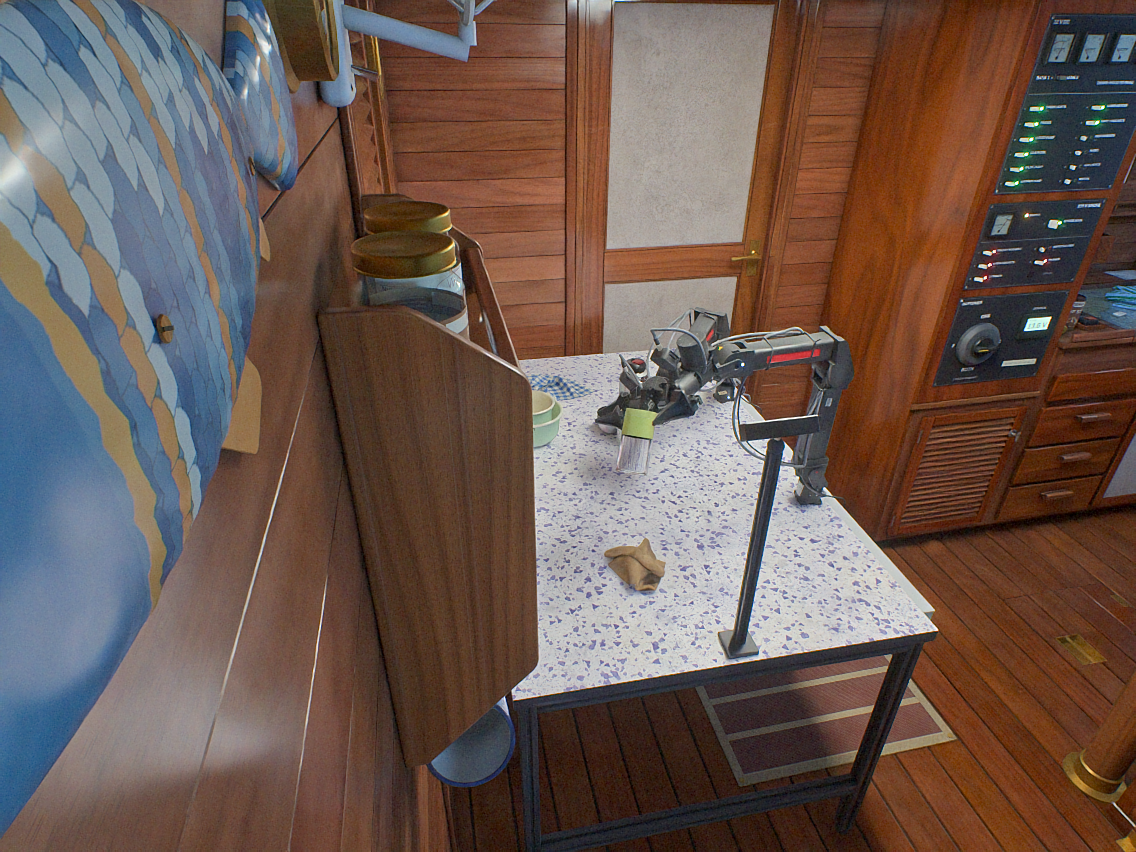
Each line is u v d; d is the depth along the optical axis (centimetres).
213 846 17.1
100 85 12.6
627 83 219.3
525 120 215.3
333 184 54.3
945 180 203.6
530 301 245.6
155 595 12.9
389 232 47.0
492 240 231.6
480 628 55.0
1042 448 251.0
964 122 194.5
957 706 203.4
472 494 48.1
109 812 12.5
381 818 45.2
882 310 237.8
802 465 158.7
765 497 109.6
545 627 132.3
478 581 52.4
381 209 54.0
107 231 11.7
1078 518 283.1
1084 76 182.2
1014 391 235.7
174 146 15.4
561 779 182.3
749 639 128.6
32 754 8.8
